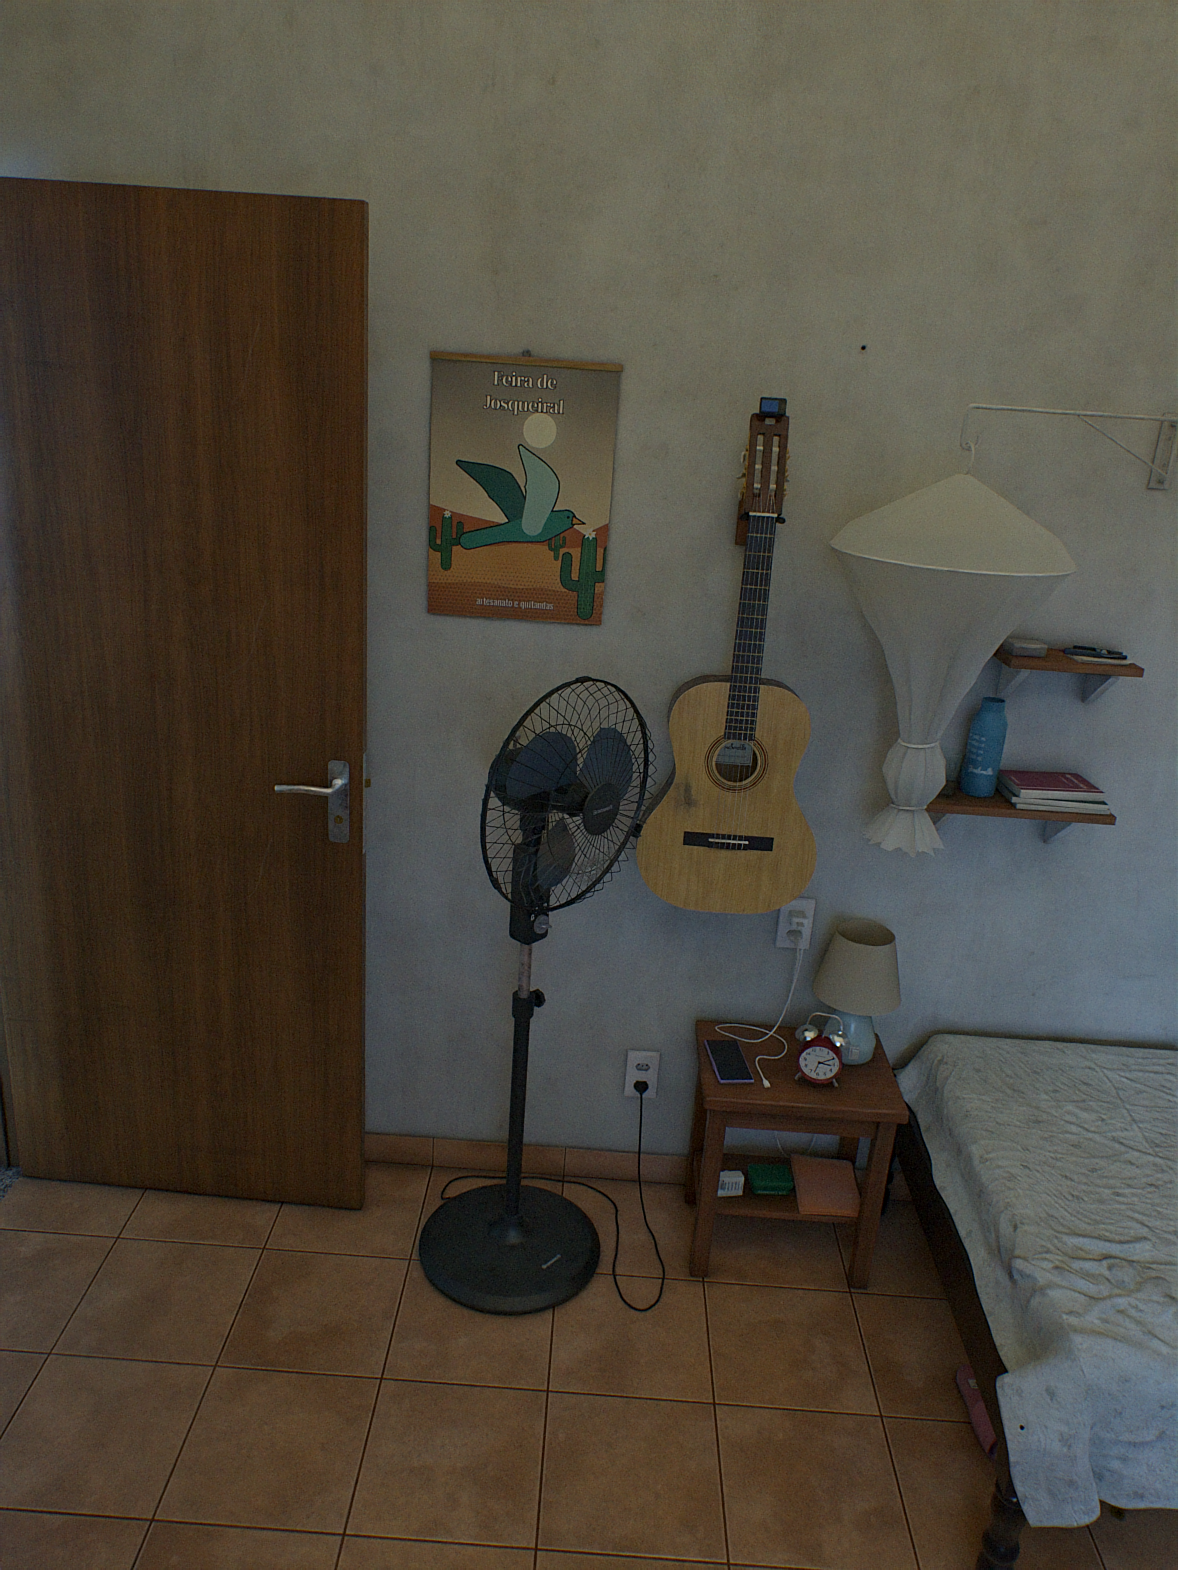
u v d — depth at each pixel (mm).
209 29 2084
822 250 2172
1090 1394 1762
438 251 2192
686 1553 1955
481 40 2077
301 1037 2542
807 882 2412
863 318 2208
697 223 2163
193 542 2204
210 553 2209
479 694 2471
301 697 2290
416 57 2089
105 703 2321
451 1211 2656
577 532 2347
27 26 2091
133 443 2152
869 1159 2470
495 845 2583
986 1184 2170
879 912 2608
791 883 2414
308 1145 2633
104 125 2139
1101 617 2379
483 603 2399
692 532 2348
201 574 2223
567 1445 2136
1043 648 2302
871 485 2308
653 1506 2032
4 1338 2280
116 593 2246
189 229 2027
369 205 2170
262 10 2072
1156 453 2268
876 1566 1955
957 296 2191
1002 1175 2167
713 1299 2500
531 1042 2744
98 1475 2018
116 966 2514
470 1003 2715
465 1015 2725
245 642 2261
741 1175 2582
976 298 2191
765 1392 2278
